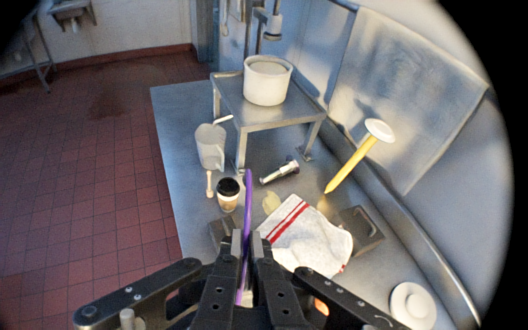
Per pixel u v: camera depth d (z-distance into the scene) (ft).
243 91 2.619
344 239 2.082
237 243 0.462
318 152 2.966
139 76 9.289
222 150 2.897
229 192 2.060
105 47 9.588
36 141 6.740
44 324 3.823
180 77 9.326
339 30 2.493
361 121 2.258
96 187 5.790
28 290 4.154
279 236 2.189
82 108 7.832
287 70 2.501
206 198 2.444
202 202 2.410
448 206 1.814
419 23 1.634
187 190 2.494
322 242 2.066
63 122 7.333
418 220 2.132
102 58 9.847
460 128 1.394
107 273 4.523
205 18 8.884
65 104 7.972
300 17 3.068
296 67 3.488
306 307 0.373
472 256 1.658
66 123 7.304
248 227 0.510
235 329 0.263
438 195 1.887
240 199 2.458
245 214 0.516
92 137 6.921
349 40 2.119
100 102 8.075
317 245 2.044
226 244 0.483
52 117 7.491
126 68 9.714
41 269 4.440
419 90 1.607
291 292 0.303
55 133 6.988
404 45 1.612
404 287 1.914
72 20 7.748
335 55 2.668
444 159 1.771
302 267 0.391
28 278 4.296
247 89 2.495
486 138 1.404
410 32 1.551
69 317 3.959
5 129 7.078
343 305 0.306
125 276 4.516
